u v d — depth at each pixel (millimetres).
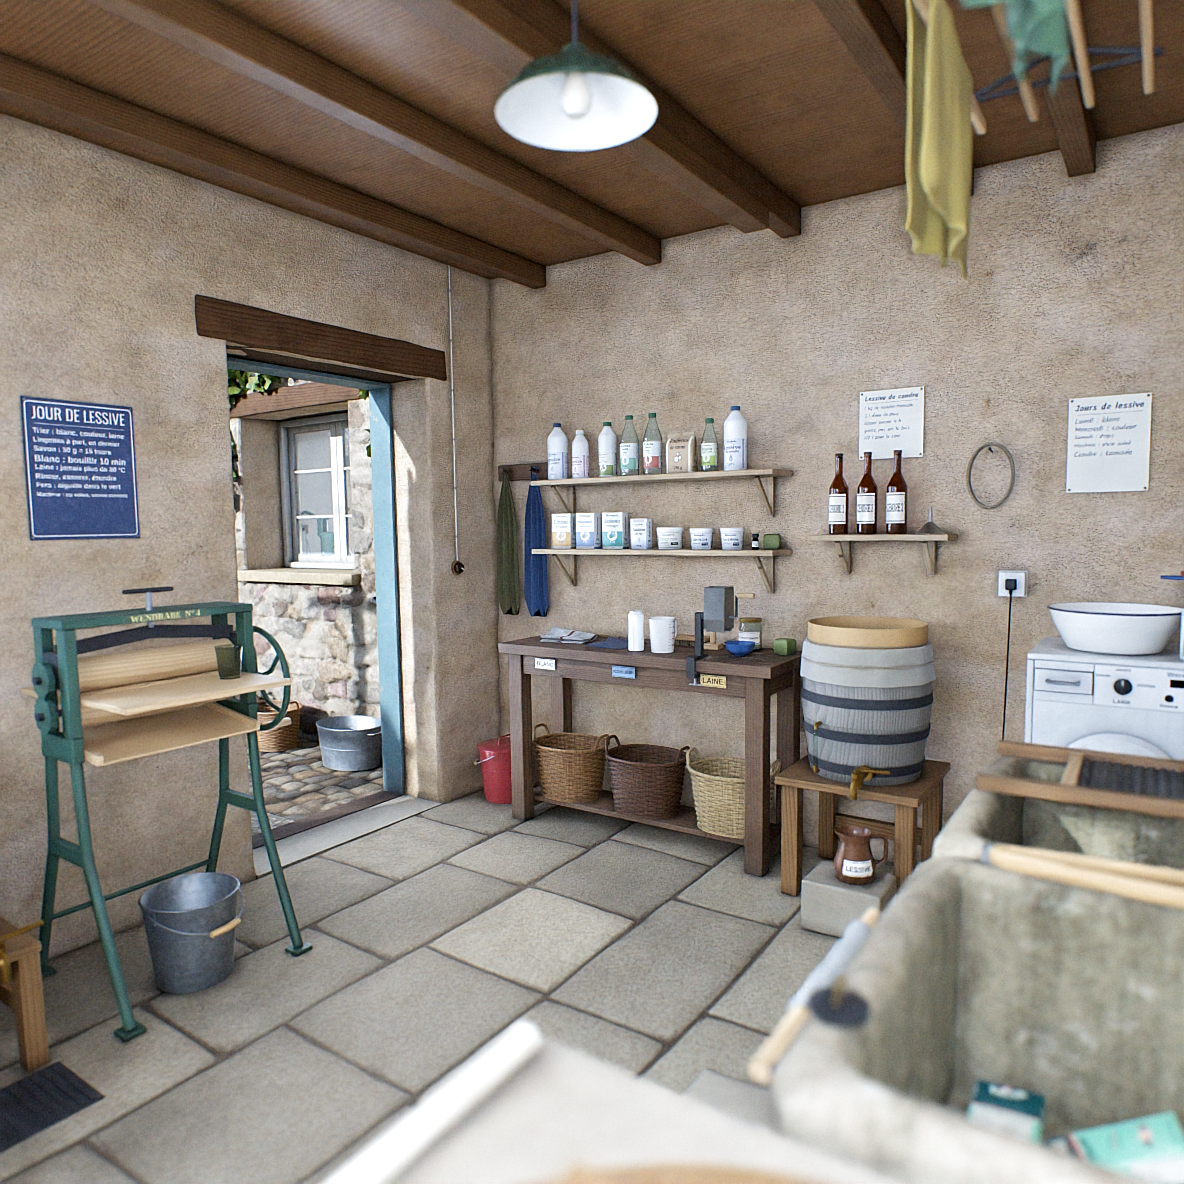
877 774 2884
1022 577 2957
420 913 2948
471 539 4235
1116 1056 1183
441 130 2570
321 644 5299
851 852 2725
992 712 3100
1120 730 2454
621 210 3338
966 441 3070
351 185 3048
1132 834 1760
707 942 2713
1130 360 2768
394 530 4137
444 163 2644
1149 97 2462
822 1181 649
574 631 3912
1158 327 2711
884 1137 741
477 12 1755
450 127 2601
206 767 3093
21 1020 2078
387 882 3208
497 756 4051
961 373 3070
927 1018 1124
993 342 2998
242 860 3227
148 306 2853
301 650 5405
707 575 3704
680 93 2427
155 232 2855
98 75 2266
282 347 3285
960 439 3082
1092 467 2840
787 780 2997
